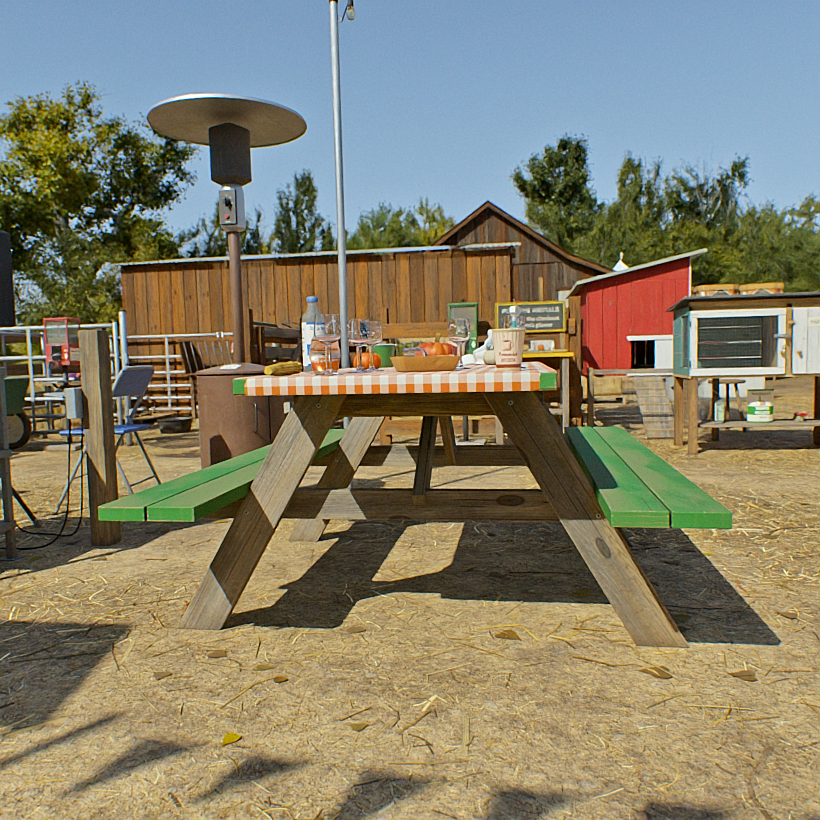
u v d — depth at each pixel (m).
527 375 1.550
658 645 1.896
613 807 1.235
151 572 2.688
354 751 1.431
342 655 1.894
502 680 1.726
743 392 10.436
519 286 20.505
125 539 3.202
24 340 8.332
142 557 2.898
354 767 1.375
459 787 1.303
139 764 1.404
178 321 9.900
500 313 6.062
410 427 6.313
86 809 1.266
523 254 20.390
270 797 1.288
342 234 3.614
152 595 2.422
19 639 2.062
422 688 1.695
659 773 1.331
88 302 27.598
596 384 10.453
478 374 1.568
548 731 1.488
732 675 1.721
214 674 1.799
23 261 37.872
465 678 1.741
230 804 1.270
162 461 5.694
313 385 1.627
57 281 26.514
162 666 1.854
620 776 1.324
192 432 7.966
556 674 1.750
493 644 1.941
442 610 2.209
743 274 35.524
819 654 1.826
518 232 20.350
